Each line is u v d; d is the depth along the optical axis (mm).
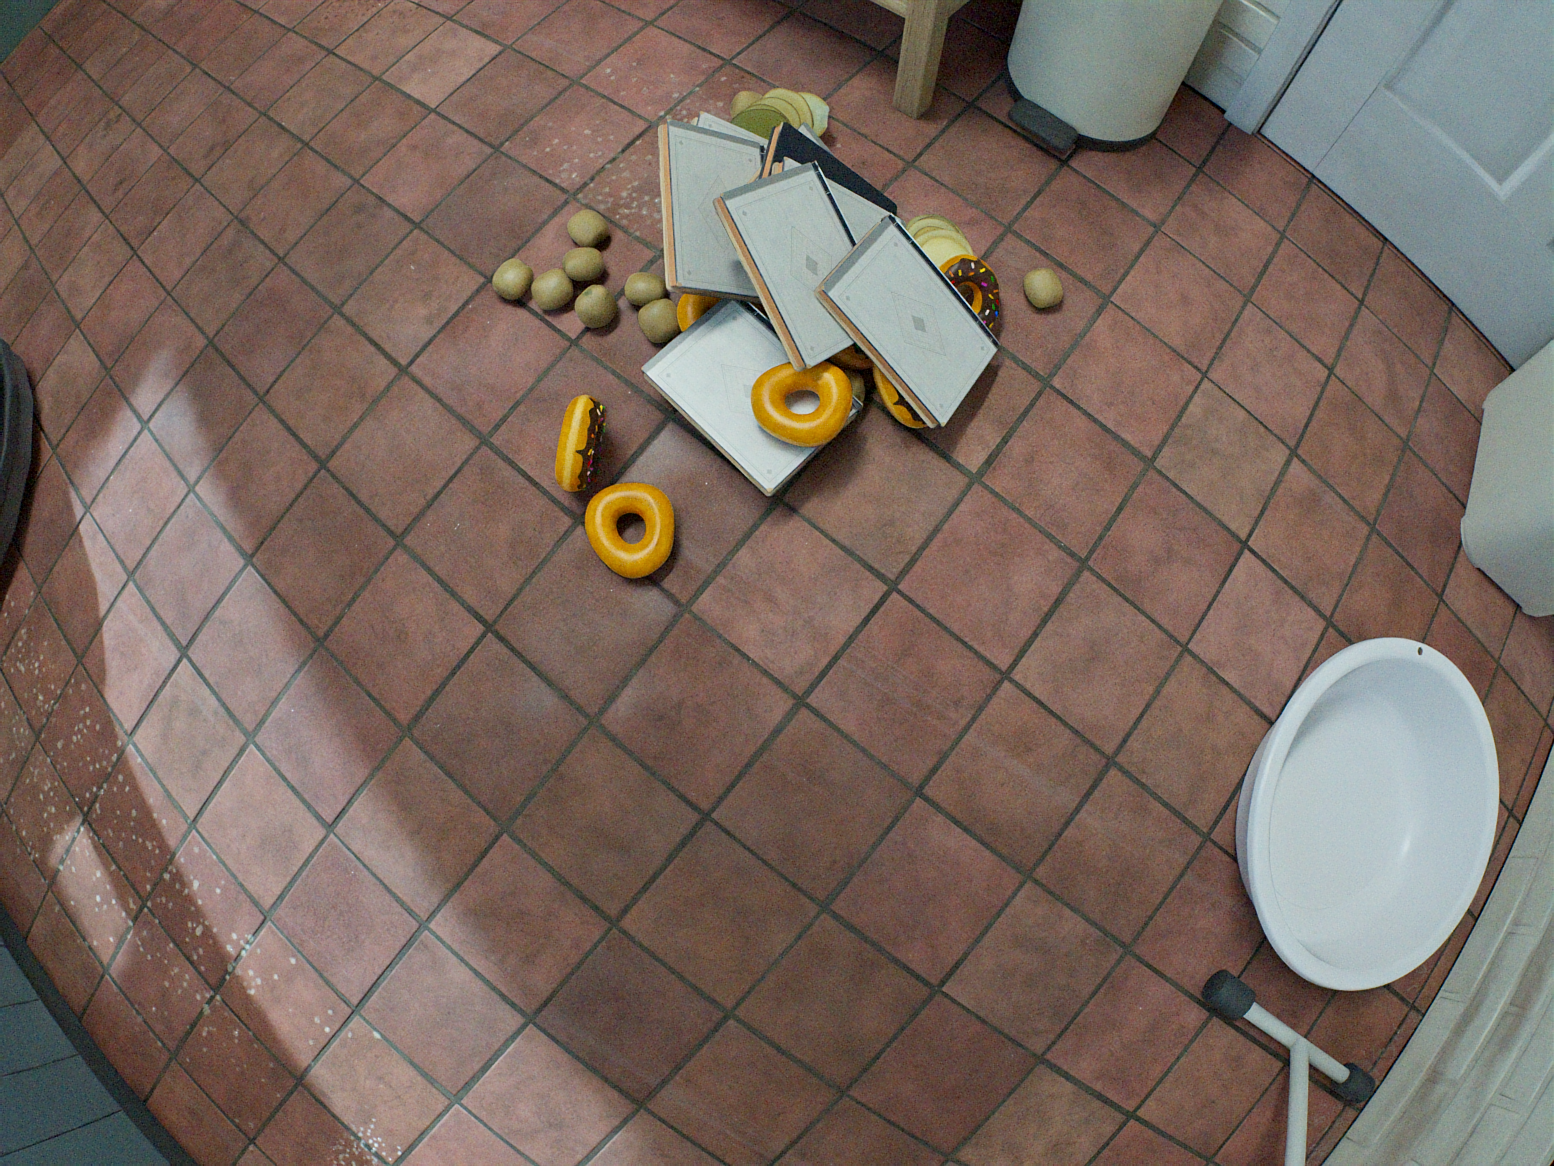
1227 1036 830
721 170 926
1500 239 879
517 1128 820
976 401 1013
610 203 1082
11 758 912
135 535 988
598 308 998
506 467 999
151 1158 668
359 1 1213
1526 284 890
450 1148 810
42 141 1196
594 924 881
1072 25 907
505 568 972
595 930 879
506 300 1051
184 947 860
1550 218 771
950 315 951
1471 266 964
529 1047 846
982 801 907
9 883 866
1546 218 778
